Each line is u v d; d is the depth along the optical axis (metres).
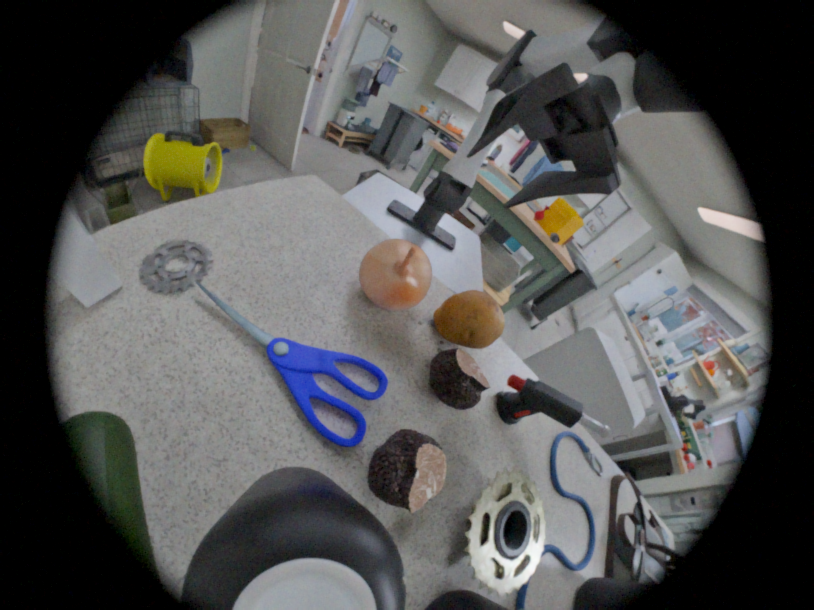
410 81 2.771
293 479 0.078
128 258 0.122
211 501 0.089
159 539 0.060
